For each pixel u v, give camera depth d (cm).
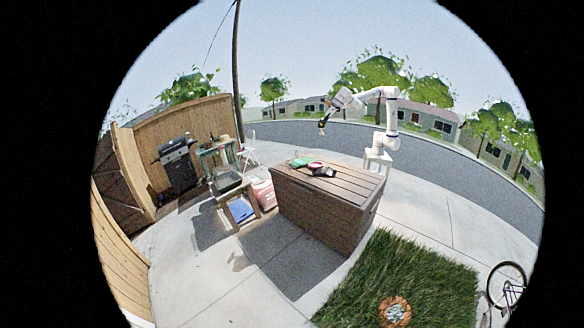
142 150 105.2
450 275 65.9
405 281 78.4
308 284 85.0
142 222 95.8
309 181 92.4
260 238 118.8
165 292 50.3
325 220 96.6
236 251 104.5
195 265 84.1
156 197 153.9
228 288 75.1
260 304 69.7
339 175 99.2
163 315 32.2
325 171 97.7
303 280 87.6
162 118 120.4
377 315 59.0
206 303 59.8
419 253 90.4
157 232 103.4
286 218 141.5
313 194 86.7
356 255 104.0
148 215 105.4
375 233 115.1
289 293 78.7
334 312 67.2
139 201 87.8
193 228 121.0
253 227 129.9
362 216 74.5
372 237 110.4
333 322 61.4
